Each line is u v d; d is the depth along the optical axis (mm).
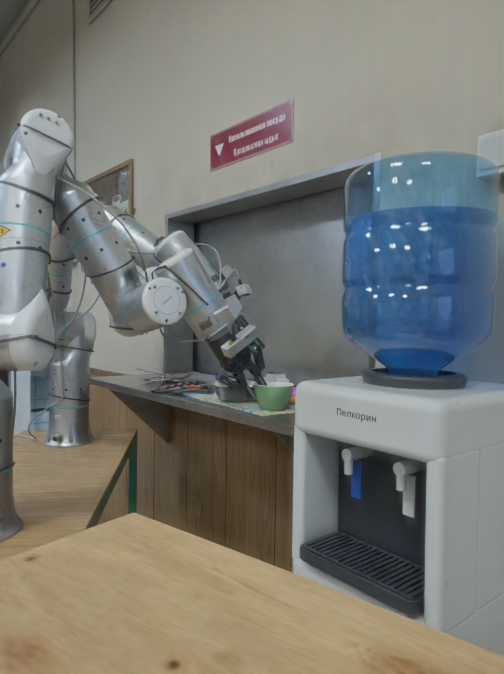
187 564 514
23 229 960
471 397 820
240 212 1871
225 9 1703
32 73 3173
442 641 400
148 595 457
